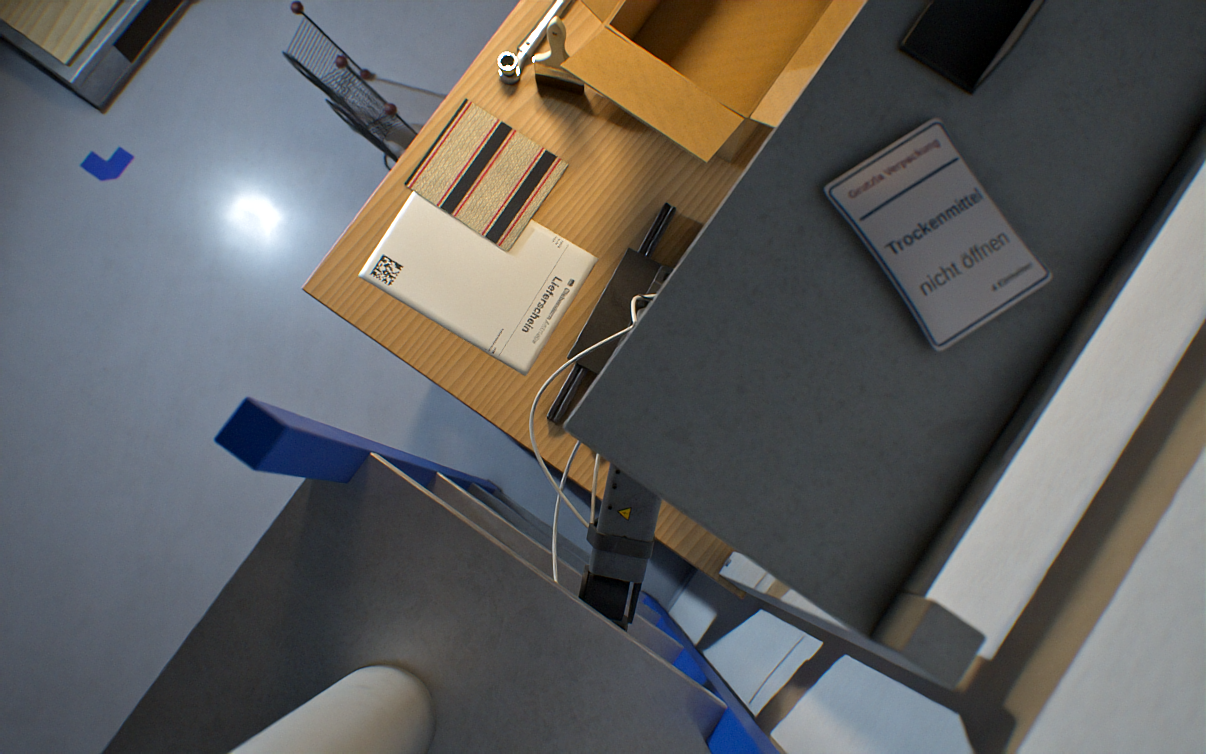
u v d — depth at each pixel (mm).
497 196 1402
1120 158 661
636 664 876
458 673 874
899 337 644
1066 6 677
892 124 665
